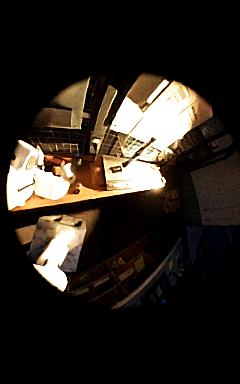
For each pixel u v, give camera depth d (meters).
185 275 2.494
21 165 0.071
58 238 0.424
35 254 0.294
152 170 1.022
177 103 0.241
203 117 0.337
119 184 0.612
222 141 1.372
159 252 1.433
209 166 1.859
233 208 1.354
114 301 0.484
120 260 1.085
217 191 1.746
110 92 0.205
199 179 2.187
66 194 0.411
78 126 0.324
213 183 1.828
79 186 0.467
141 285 0.512
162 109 0.283
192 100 0.235
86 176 0.509
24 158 0.072
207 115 0.313
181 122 0.400
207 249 3.712
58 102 0.173
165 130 0.478
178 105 0.255
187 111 0.309
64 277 0.184
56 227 0.438
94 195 0.512
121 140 0.875
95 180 0.541
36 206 0.297
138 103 0.271
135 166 0.834
